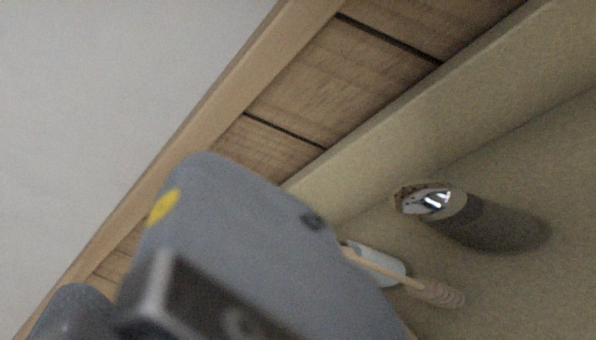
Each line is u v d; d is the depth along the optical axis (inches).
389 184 10.60
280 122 10.77
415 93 8.78
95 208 16.53
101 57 11.00
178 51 10.24
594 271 6.66
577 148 7.50
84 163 14.57
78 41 10.82
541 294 7.19
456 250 8.82
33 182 16.33
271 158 11.79
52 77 11.98
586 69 7.42
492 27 7.68
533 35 7.25
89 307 4.90
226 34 9.57
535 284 7.32
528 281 7.43
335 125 10.39
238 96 10.04
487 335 7.71
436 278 8.99
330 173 10.86
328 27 8.65
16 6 10.53
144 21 9.89
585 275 6.74
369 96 9.56
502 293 7.74
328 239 2.08
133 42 10.39
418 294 8.60
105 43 10.64
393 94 9.37
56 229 18.68
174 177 2.22
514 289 7.58
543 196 7.71
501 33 7.45
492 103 8.33
